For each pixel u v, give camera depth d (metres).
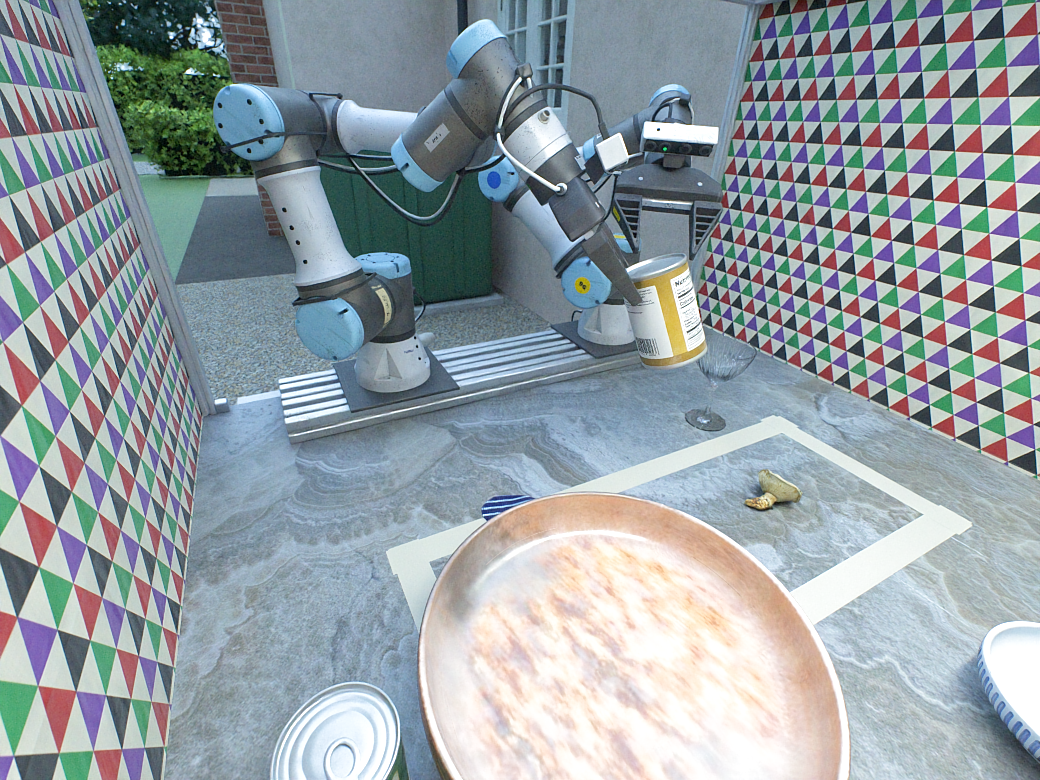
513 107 0.450
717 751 0.317
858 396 0.910
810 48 0.861
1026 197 0.658
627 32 2.065
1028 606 0.515
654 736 0.324
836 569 0.551
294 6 3.247
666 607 0.411
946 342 0.771
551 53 2.594
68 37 0.535
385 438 0.749
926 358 0.800
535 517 0.469
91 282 0.443
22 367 0.299
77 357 0.379
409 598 0.501
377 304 0.662
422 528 0.588
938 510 0.642
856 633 0.482
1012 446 0.725
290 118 0.536
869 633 0.482
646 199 0.611
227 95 0.503
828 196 0.885
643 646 0.380
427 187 0.527
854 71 0.807
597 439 0.764
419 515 0.607
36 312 0.332
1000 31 0.647
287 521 0.591
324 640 0.459
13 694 0.229
